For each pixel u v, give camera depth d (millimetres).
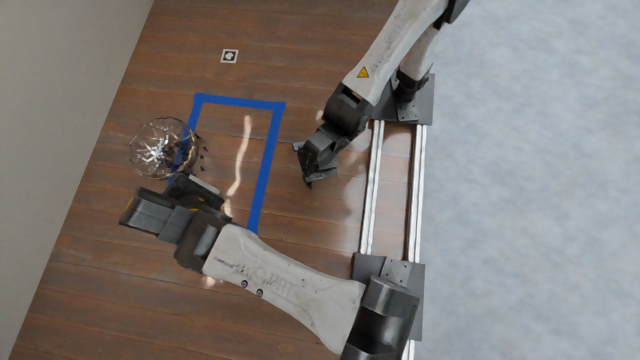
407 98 730
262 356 636
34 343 676
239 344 646
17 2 587
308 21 901
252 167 769
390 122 781
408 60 565
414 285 624
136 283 701
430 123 733
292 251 698
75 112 747
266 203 738
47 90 670
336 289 225
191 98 847
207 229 285
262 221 725
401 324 254
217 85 854
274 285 241
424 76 625
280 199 738
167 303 682
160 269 707
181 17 941
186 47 903
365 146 765
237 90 844
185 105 841
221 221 281
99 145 821
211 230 286
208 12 940
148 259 716
